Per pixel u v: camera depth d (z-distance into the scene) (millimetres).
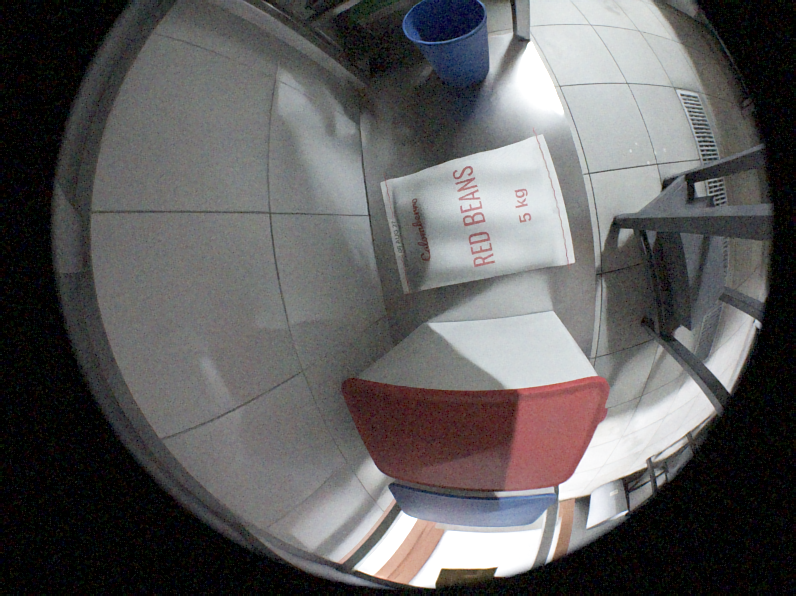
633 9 286
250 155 321
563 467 147
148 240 146
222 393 186
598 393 151
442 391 229
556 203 409
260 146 342
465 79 452
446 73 439
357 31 588
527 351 289
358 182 636
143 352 96
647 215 317
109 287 72
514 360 274
